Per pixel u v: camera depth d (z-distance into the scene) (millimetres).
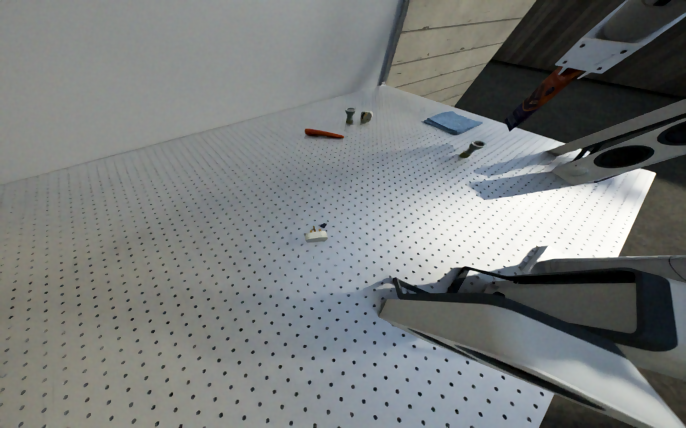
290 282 311
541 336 102
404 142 587
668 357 106
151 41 389
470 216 403
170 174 477
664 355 107
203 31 420
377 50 731
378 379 236
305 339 261
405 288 307
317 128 635
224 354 250
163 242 354
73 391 226
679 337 106
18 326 267
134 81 424
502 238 369
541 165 521
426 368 243
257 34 478
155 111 494
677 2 188
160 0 353
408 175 486
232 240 359
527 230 382
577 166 457
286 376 237
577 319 157
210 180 465
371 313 283
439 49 972
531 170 506
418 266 331
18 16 292
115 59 382
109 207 406
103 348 252
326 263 332
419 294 207
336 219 394
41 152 436
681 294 120
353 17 576
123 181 458
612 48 253
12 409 216
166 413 215
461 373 241
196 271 320
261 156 530
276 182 463
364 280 314
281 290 305
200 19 402
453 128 619
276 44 521
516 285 251
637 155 382
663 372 120
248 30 462
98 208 404
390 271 324
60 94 380
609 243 365
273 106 680
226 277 314
